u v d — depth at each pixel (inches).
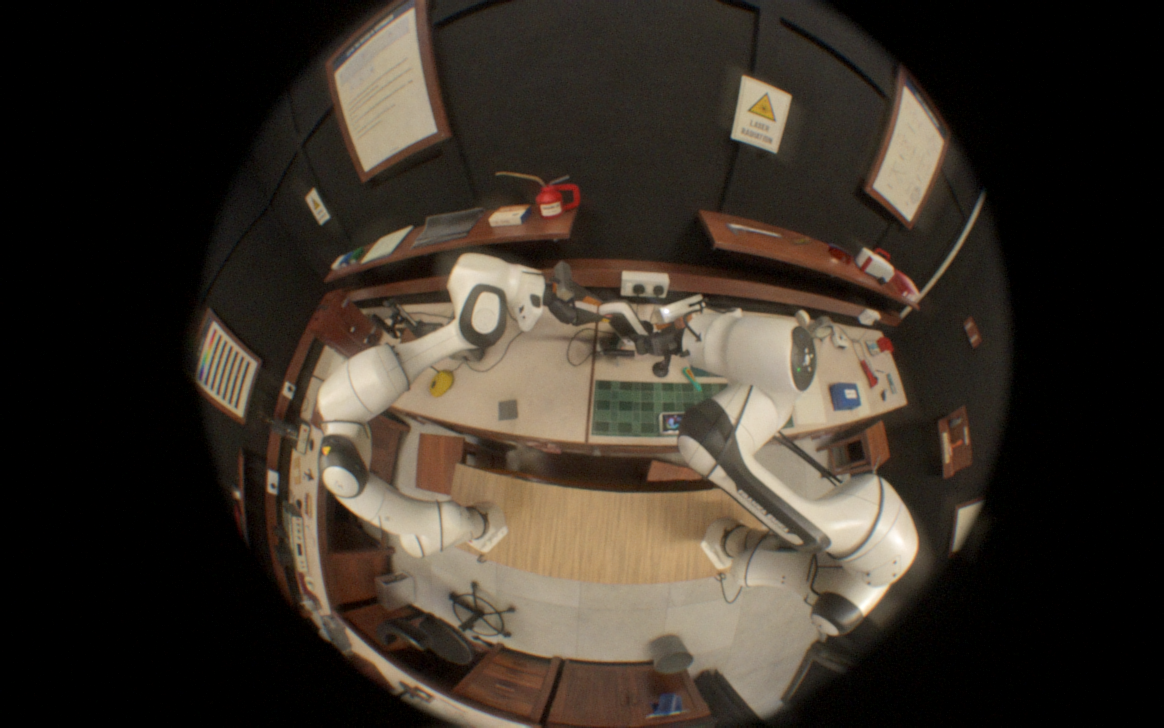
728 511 25.88
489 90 13.20
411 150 16.10
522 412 32.32
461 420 31.30
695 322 12.68
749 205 24.57
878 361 34.12
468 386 34.37
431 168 20.53
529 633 27.78
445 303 44.55
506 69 11.26
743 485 7.33
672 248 33.08
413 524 11.66
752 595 31.30
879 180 11.18
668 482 34.98
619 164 22.66
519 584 37.87
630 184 24.92
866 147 9.27
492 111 15.70
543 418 31.89
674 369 35.68
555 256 35.86
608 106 16.34
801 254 22.01
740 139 16.54
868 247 22.37
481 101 14.23
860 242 22.44
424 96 10.50
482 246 32.59
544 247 34.30
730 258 33.07
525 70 11.81
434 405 32.37
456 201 25.97
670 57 10.29
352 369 8.81
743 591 32.95
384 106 8.97
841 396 28.13
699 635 25.87
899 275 20.04
